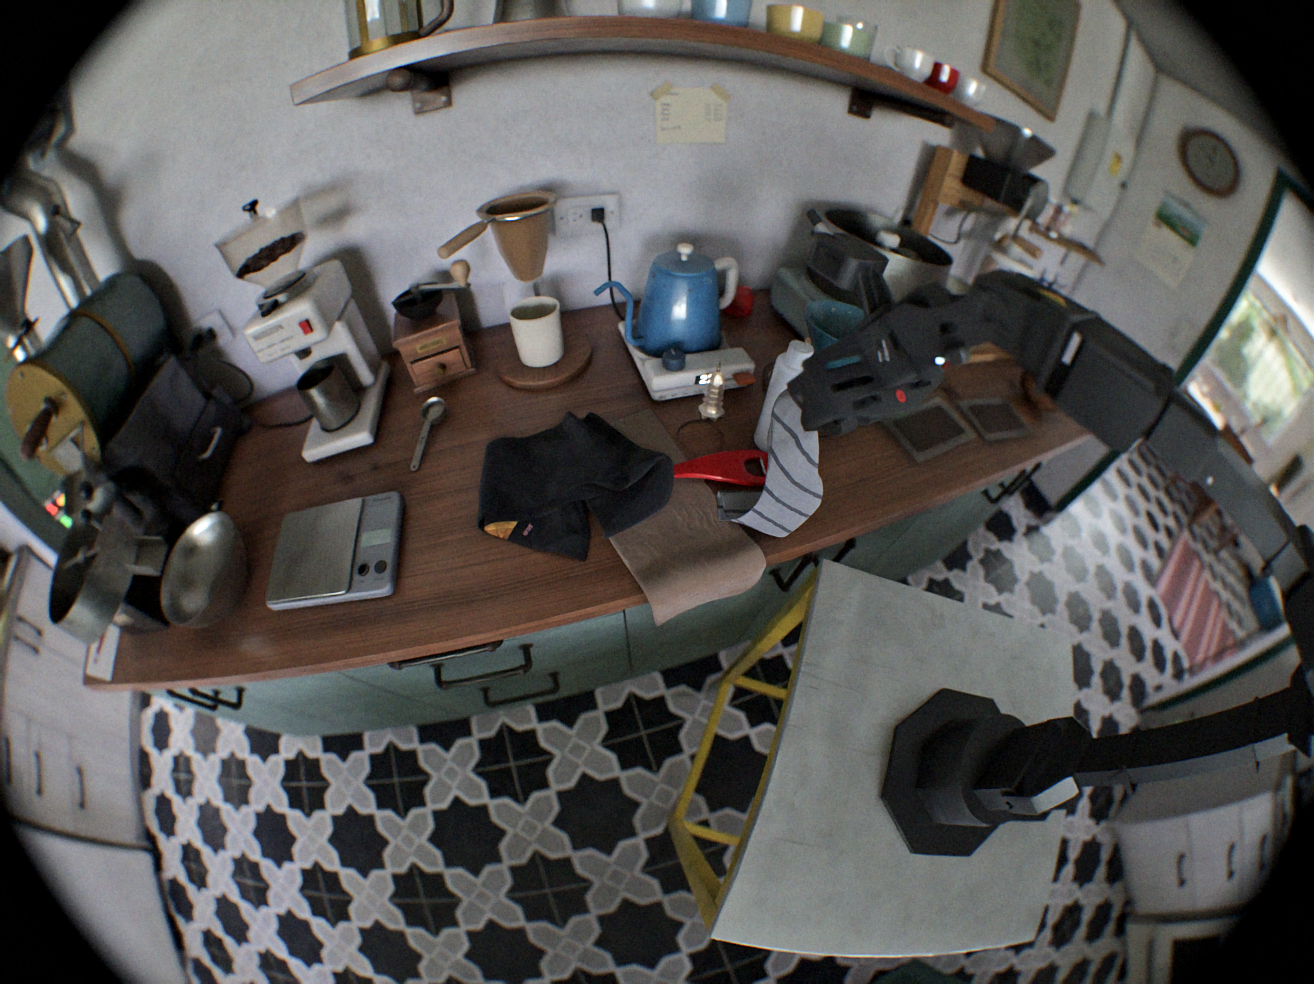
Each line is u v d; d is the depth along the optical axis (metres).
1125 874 0.484
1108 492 1.741
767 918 0.266
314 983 0.398
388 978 0.519
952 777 0.286
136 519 0.302
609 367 0.672
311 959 0.466
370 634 0.396
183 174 0.241
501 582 0.446
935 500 0.543
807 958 0.669
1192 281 0.533
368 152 0.407
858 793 0.342
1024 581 1.402
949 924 0.226
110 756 0.471
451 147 0.459
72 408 0.175
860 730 0.384
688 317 0.588
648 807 0.985
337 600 0.404
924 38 0.383
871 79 0.332
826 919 0.259
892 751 0.362
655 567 0.459
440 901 0.744
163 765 0.701
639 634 0.755
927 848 0.287
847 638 0.448
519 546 0.474
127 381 0.291
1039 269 0.997
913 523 0.781
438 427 0.586
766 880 0.293
